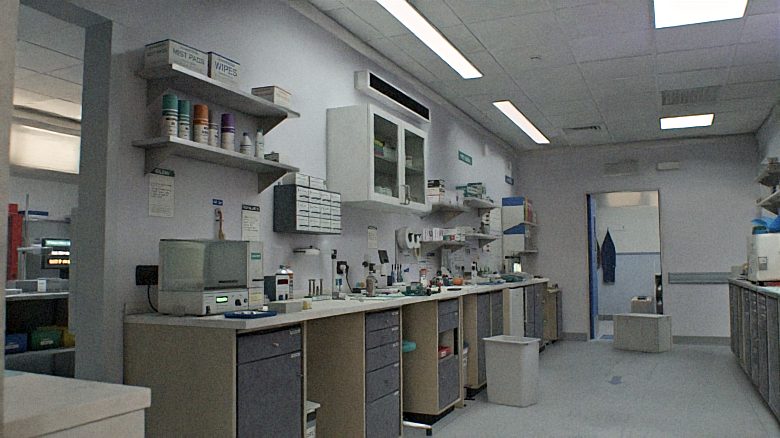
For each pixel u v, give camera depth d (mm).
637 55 4895
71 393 953
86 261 2429
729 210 7886
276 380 2469
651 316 7450
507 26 4280
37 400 899
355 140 3933
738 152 7882
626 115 6905
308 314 2600
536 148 8915
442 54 4825
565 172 8792
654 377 5736
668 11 3967
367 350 3225
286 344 2545
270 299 3137
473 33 4432
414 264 5328
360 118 3929
